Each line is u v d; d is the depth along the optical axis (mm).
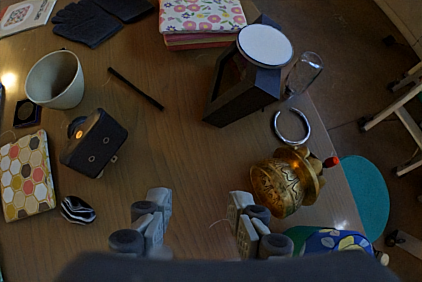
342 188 311
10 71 343
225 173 307
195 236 273
